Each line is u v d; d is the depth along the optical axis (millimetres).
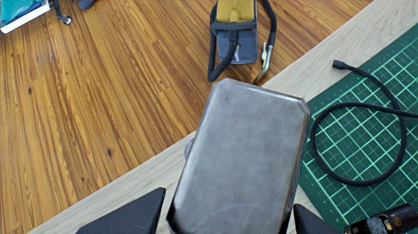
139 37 1695
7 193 1096
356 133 366
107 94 1438
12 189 1107
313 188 325
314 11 1679
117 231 95
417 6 513
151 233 106
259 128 142
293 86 436
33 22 1901
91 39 1726
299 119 143
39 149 1240
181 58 1555
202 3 1838
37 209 1044
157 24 1754
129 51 1628
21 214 1032
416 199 295
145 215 110
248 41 1316
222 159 134
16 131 1314
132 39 1690
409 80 408
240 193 125
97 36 1738
